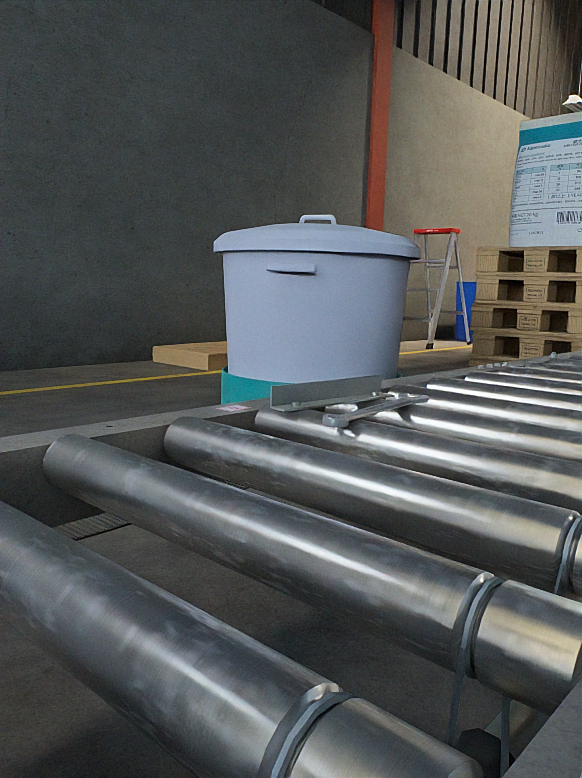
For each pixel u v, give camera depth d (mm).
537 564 470
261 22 4107
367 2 4878
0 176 3039
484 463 658
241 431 709
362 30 4854
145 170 3618
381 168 5207
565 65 7756
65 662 334
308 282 1799
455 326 6534
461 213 6326
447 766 218
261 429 864
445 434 848
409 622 368
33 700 708
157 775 606
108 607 326
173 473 545
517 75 6887
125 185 3537
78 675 327
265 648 291
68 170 3283
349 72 4806
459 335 6219
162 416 820
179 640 294
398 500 549
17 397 2494
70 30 3197
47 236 3247
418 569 380
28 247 3182
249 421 878
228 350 2053
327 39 4582
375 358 1911
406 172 5530
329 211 4843
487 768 372
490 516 497
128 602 325
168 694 277
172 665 284
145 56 3525
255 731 247
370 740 231
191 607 326
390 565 388
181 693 274
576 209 3062
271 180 4354
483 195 6614
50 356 3342
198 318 4040
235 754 248
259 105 4186
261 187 4294
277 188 4406
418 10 5415
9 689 725
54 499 676
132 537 1167
